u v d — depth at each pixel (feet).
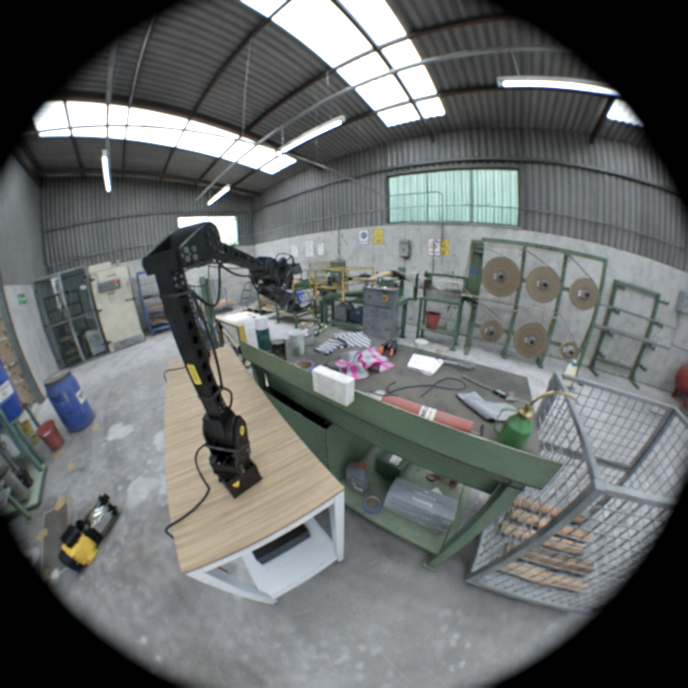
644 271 3.614
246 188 17.539
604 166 3.342
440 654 0.855
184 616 1.192
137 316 11.433
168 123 6.215
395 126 8.274
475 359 8.737
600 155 3.230
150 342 11.978
